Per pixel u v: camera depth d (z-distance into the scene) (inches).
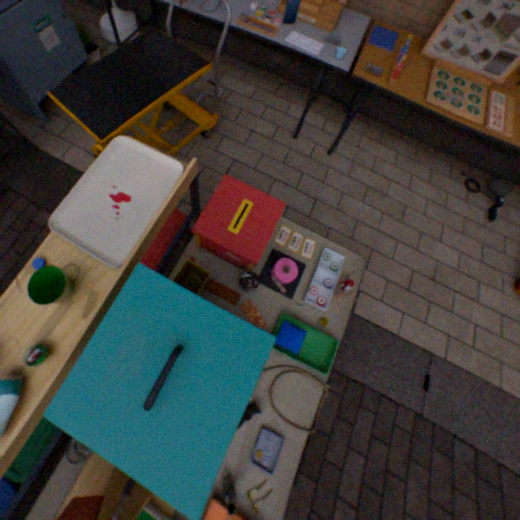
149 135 59.34
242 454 28.62
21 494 26.79
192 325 17.51
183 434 15.03
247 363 16.81
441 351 59.83
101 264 27.09
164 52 56.50
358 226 71.09
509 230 73.87
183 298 18.14
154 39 58.05
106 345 16.63
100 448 14.49
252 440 29.20
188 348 16.94
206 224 32.28
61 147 74.64
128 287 18.15
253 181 74.17
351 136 82.92
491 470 52.08
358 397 55.21
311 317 35.07
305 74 86.49
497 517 49.71
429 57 58.50
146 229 26.81
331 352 33.22
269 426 29.85
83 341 23.31
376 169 78.76
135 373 16.13
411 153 82.31
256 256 31.18
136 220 28.43
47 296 24.49
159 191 29.89
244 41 86.64
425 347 59.98
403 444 52.36
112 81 52.33
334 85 84.70
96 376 15.89
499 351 60.71
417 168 80.15
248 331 17.59
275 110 84.72
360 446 51.74
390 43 59.03
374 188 76.09
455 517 49.04
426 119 78.34
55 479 26.83
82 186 29.33
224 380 16.33
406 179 78.21
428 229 72.20
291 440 29.41
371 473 50.20
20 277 25.93
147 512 25.51
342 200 73.81
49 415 14.92
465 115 51.07
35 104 71.23
